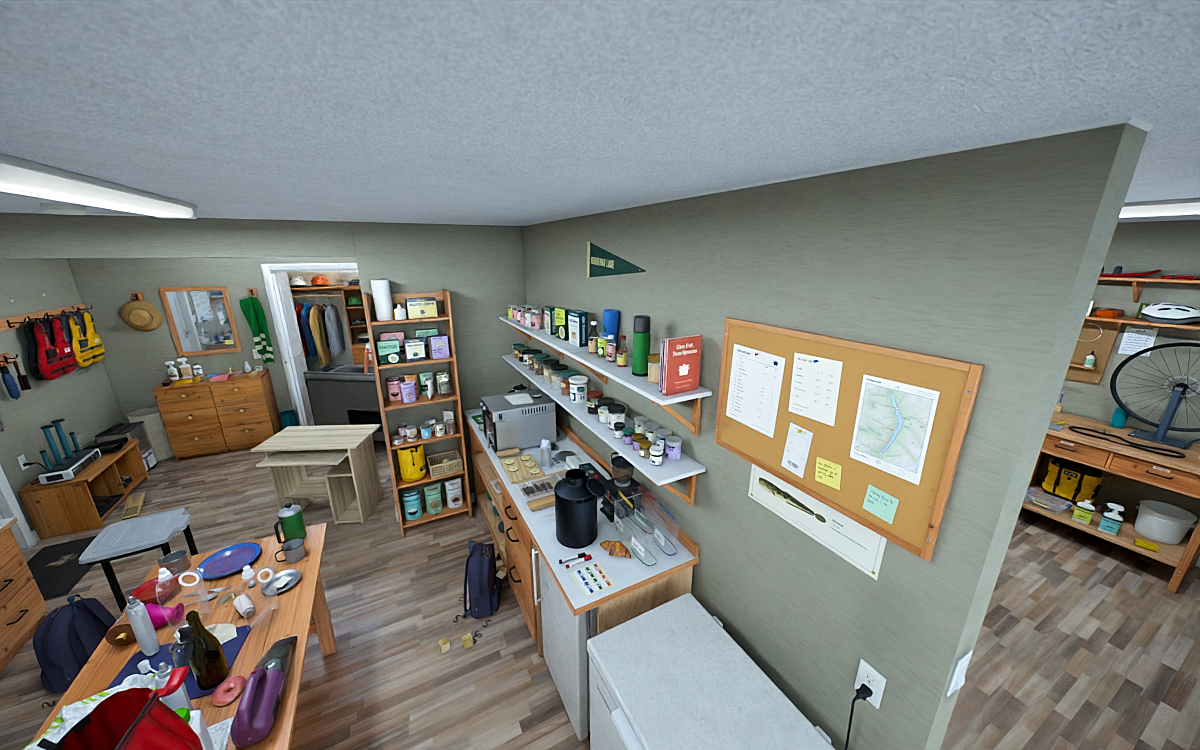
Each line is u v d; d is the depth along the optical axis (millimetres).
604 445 2566
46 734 1280
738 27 397
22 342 3443
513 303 3525
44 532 3319
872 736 1215
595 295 2408
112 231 2341
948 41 424
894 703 1143
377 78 512
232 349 4833
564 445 2912
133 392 4547
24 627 2389
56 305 3862
